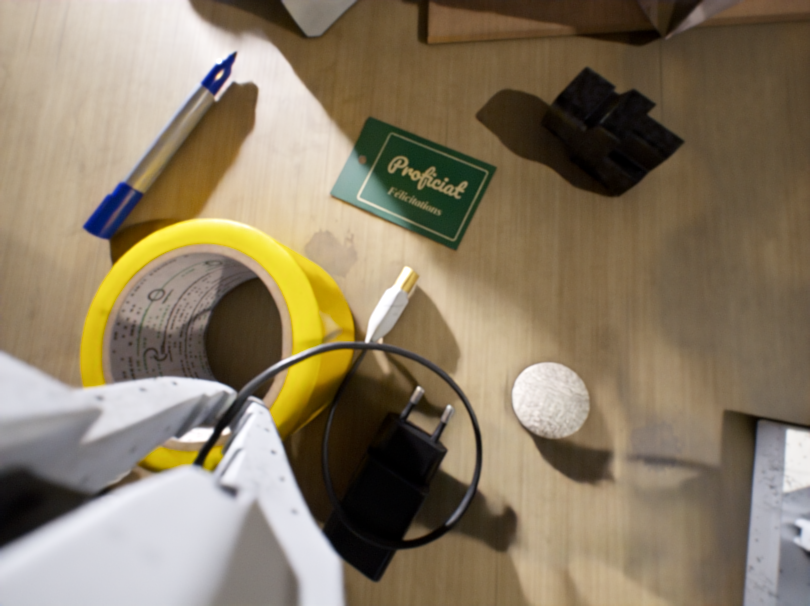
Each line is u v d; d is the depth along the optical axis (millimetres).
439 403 143
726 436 129
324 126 165
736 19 146
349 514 119
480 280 147
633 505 130
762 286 134
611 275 141
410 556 137
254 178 166
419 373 145
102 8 190
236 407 86
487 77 159
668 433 132
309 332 103
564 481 134
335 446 145
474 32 157
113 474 54
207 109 171
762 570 116
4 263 176
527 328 143
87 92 184
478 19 158
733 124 143
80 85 185
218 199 167
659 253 140
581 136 132
